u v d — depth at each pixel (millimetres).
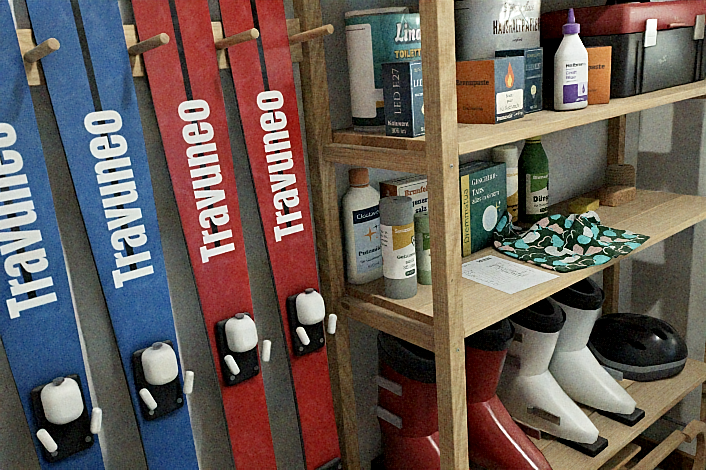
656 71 1390
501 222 1418
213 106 999
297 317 1116
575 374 1577
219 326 1023
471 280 1221
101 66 891
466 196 1323
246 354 1059
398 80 1019
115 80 904
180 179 975
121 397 1027
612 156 1824
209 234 1012
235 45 1014
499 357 1313
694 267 1903
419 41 1116
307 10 1084
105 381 1006
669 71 1429
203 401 1125
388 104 1048
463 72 1119
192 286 1073
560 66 1175
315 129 1138
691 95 1387
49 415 852
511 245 1364
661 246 1962
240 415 1078
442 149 922
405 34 1089
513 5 1246
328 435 1203
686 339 1974
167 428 997
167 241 1032
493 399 1378
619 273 1930
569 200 1728
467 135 1008
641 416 1527
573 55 1168
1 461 929
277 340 1205
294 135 1096
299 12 1093
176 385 986
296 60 1103
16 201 838
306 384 1159
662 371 1671
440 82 896
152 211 952
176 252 1045
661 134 1882
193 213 992
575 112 1172
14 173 834
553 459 1415
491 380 1339
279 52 1065
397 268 1140
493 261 1311
